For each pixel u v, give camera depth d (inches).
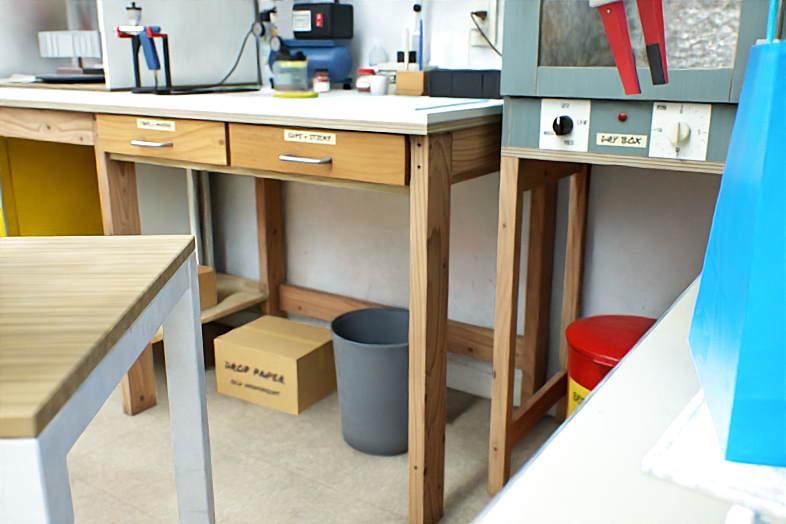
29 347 19.35
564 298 75.47
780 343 14.84
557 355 79.55
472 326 82.98
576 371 63.45
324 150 56.50
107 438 76.10
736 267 16.45
